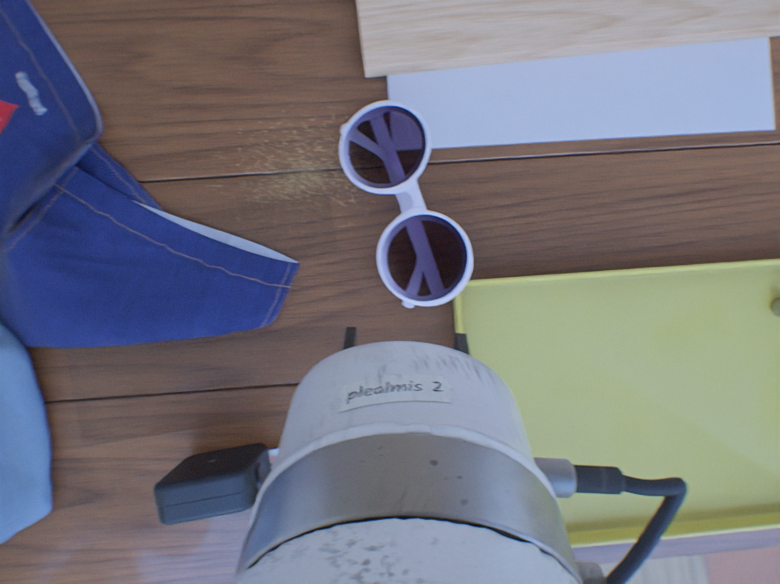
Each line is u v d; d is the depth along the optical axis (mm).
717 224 359
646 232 357
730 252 360
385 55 332
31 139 337
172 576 349
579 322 354
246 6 346
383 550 82
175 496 288
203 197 347
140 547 348
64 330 321
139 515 348
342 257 351
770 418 359
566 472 140
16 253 305
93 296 326
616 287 354
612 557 359
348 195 350
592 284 354
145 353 347
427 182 352
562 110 351
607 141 356
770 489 360
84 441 346
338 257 351
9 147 335
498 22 334
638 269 339
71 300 320
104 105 344
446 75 349
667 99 354
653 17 338
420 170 325
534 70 350
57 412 345
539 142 353
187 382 348
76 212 333
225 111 347
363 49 332
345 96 349
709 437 358
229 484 289
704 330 357
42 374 345
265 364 350
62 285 318
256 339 349
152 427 348
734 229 359
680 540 361
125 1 344
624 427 355
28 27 339
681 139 357
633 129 353
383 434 106
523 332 352
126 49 344
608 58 352
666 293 355
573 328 353
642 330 355
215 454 335
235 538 350
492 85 350
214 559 350
